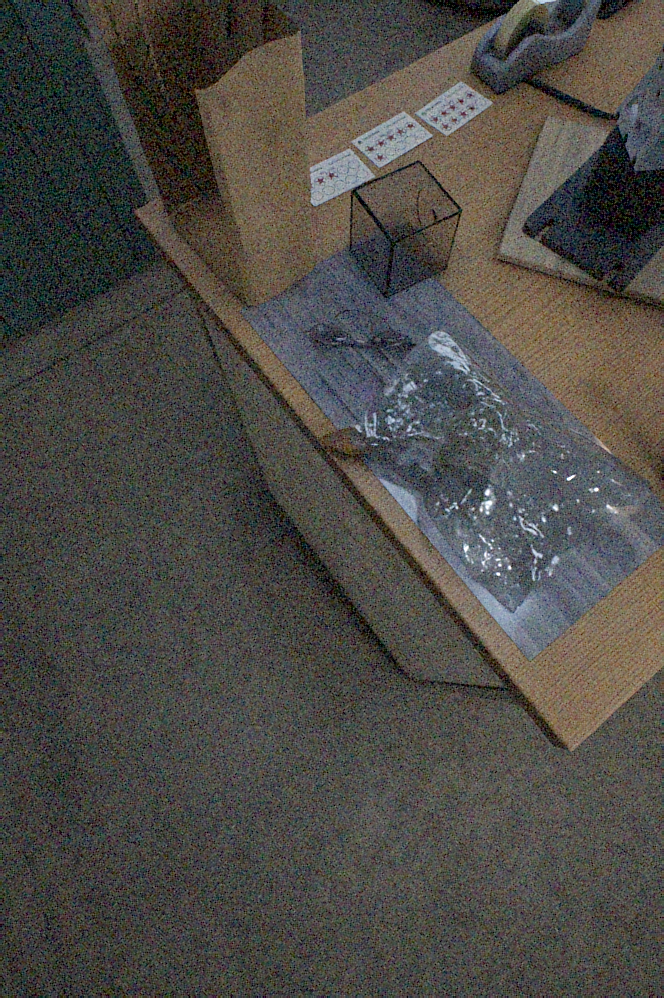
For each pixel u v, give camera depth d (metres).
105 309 1.672
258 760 1.229
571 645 0.433
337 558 1.065
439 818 1.185
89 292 1.665
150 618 1.342
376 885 1.144
